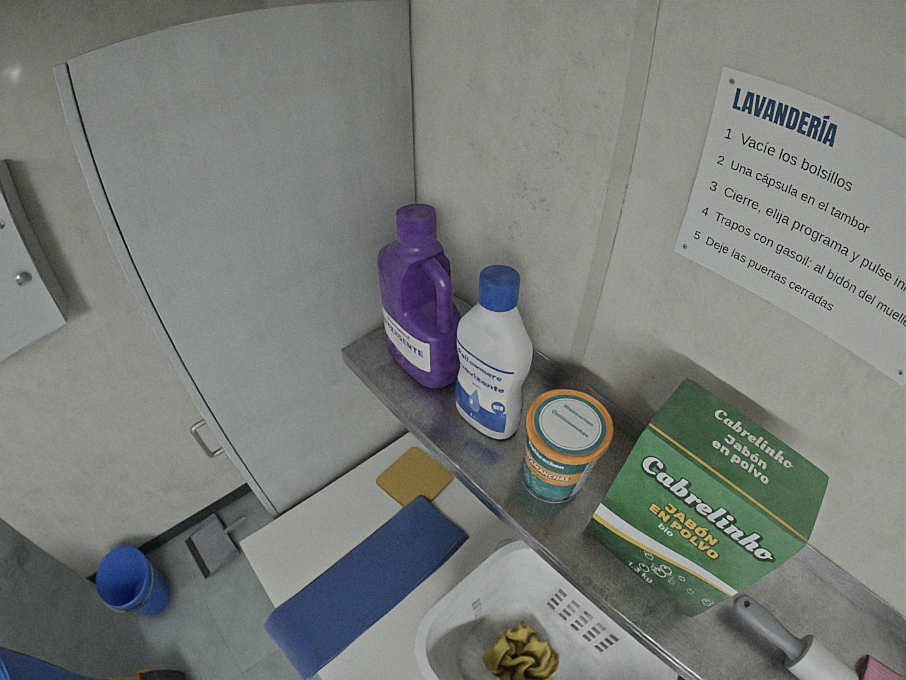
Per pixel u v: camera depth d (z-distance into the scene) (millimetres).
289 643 715
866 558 352
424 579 848
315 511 969
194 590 1491
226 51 431
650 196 441
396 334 691
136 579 1451
